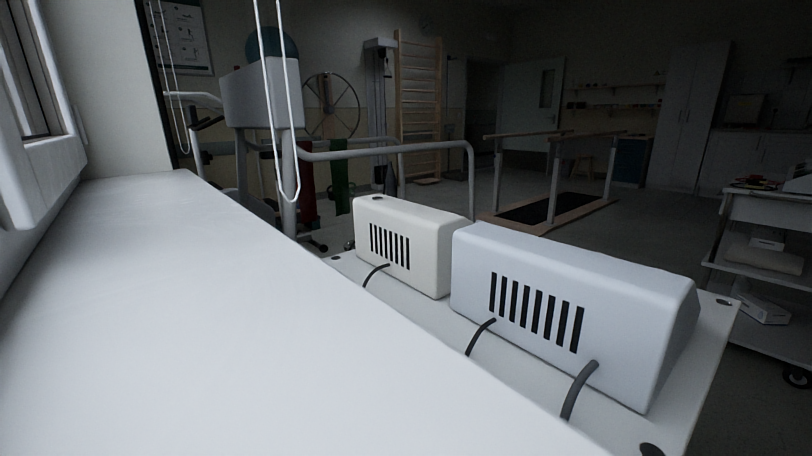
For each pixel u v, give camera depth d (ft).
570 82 19.230
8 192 0.814
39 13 1.865
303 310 0.701
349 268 2.248
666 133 15.235
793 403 4.164
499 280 1.420
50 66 1.939
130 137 2.505
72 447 0.408
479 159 28.038
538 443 0.407
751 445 3.654
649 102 16.566
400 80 16.112
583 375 1.102
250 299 0.747
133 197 1.781
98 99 2.340
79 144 2.088
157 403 0.473
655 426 1.068
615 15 16.834
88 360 0.560
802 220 4.042
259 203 8.462
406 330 0.630
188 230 1.224
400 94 16.306
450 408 0.459
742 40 13.621
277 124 3.780
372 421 0.441
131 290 0.794
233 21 11.543
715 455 3.563
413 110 17.636
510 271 1.365
